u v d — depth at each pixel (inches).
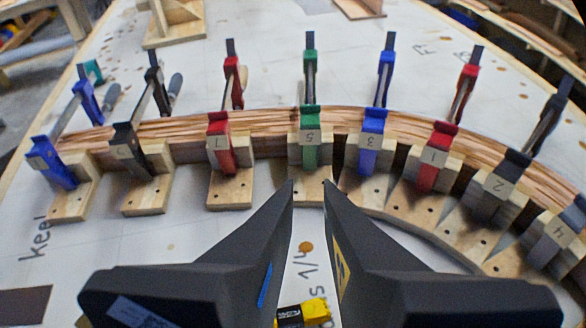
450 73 26.53
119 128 17.64
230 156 17.81
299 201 17.93
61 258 17.85
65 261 17.67
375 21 36.23
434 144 13.58
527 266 13.23
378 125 15.07
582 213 10.10
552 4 57.04
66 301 15.84
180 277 2.10
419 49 30.19
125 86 32.16
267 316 3.54
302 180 18.88
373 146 15.36
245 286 2.62
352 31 34.78
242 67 27.35
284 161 21.26
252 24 39.84
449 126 13.89
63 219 19.44
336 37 34.07
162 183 20.22
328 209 4.17
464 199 16.07
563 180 14.65
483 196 13.47
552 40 62.85
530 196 13.70
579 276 12.39
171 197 20.23
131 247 17.85
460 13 97.23
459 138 17.84
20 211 21.11
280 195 4.31
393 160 19.41
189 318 2.06
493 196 12.89
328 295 14.55
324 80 27.93
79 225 19.51
